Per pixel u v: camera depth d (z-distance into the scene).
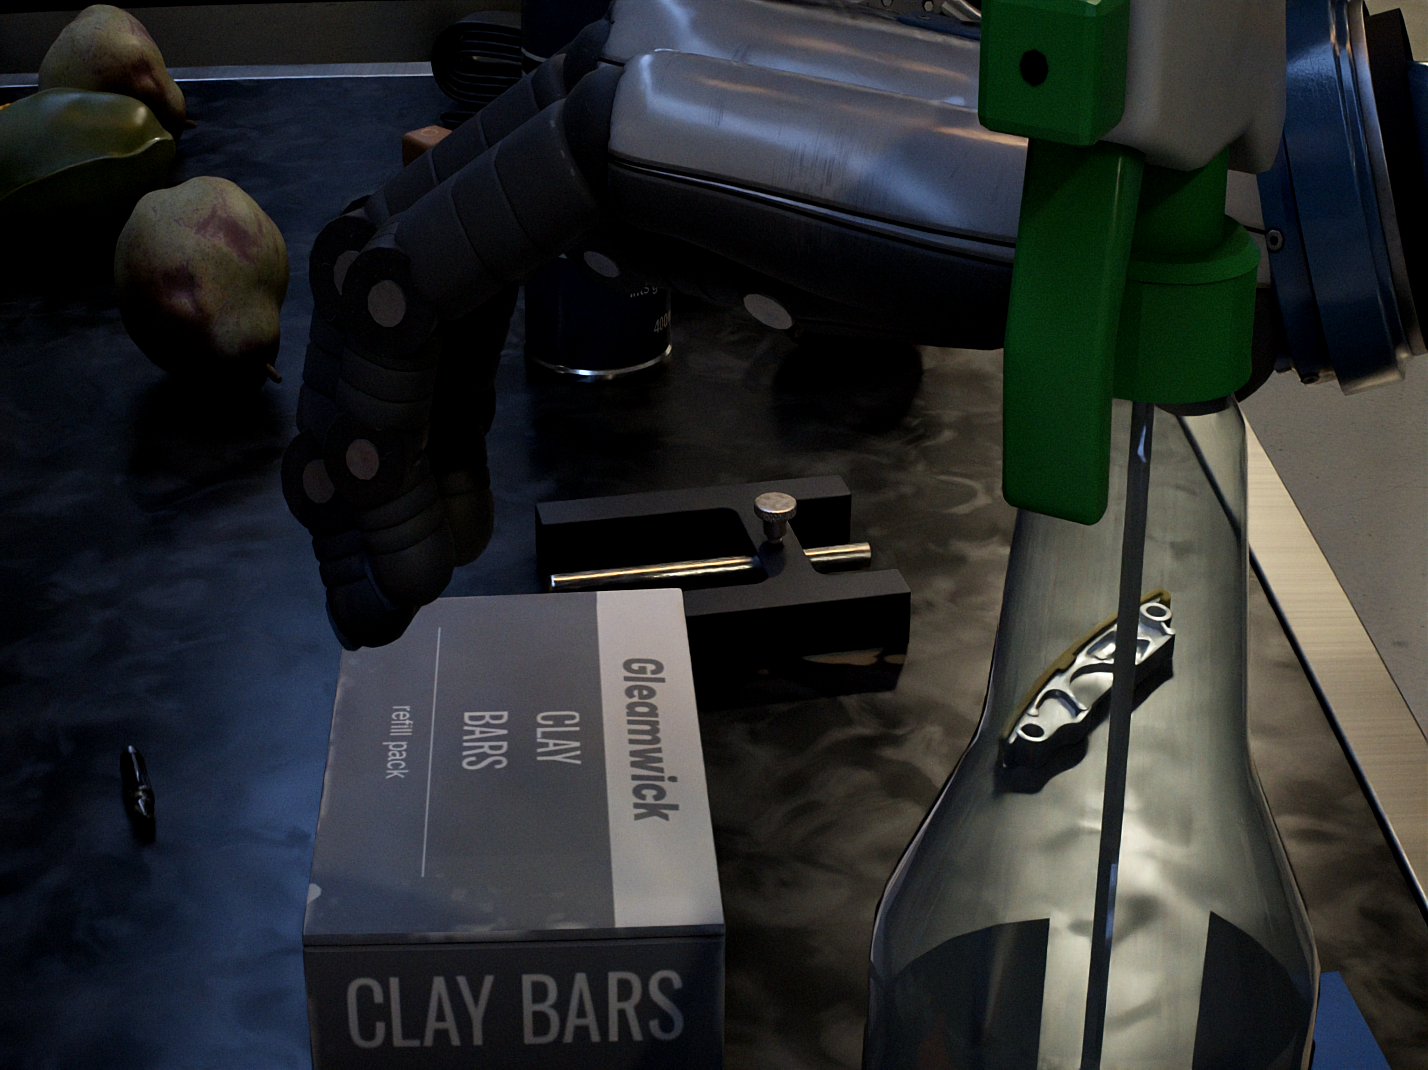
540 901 0.519
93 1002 0.567
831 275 0.403
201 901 0.609
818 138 0.398
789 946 0.598
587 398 0.919
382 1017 0.514
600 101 0.408
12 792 0.653
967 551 0.803
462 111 1.254
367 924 0.509
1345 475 3.056
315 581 0.776
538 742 0.581
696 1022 0.521
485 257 0.420
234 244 0.900
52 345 0.966
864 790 0.665
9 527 0.809
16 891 0.609
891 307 0.405
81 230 1.080
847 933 0.603
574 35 0.885
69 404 0.909
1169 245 0.332
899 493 0.844
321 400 0.467
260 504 0.829
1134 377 0.334
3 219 1.062
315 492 0.472
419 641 0.628
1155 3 0.288
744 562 0.765
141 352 0.959
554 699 0.601
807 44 0.420
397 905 0.516
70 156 1.057
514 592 0.771
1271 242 0.395
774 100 0.401
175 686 0.711
